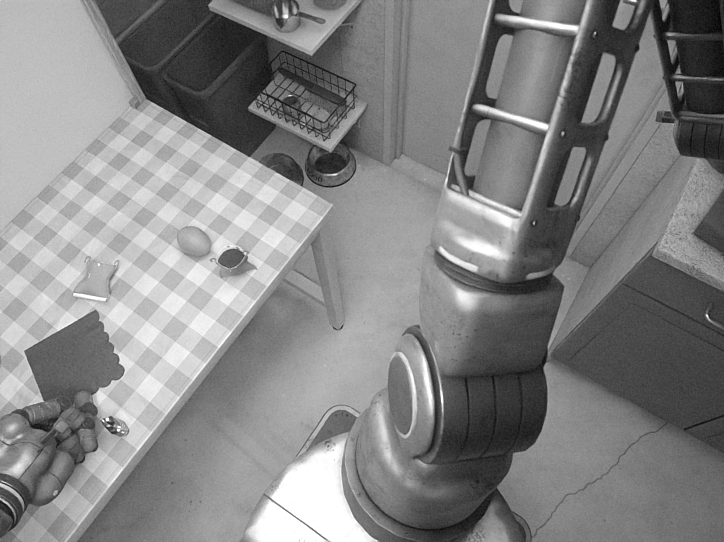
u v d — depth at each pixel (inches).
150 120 54.16
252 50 74.05
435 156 84.61
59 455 34.07
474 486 22.14
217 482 68.80
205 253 46.49
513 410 19.19
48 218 49.65
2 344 44.58
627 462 68.35
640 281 47.53
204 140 52.88
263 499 26.51
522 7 15.79
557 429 70.36
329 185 86.75
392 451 22.45
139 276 46.88
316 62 77.10
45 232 49.03
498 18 16.00
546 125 15.31
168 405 42.11
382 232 83.36
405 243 82.45
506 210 16.61
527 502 66.78
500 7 16.15
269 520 26.07
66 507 39.12
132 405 42.18
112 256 47.78
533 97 15.66
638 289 48.59
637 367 59.53
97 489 39.61
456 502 21.95
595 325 57.72
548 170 15.44
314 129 73.83
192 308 45.49
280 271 46.82
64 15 43.93
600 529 65.20
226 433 71.35
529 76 15.58
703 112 24.52
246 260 44.82
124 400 42.36
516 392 19.21
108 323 45.12
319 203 49.46
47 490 32.83
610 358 61.35
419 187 86.60
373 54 69.27
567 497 66.86
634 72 54.44
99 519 67.24
